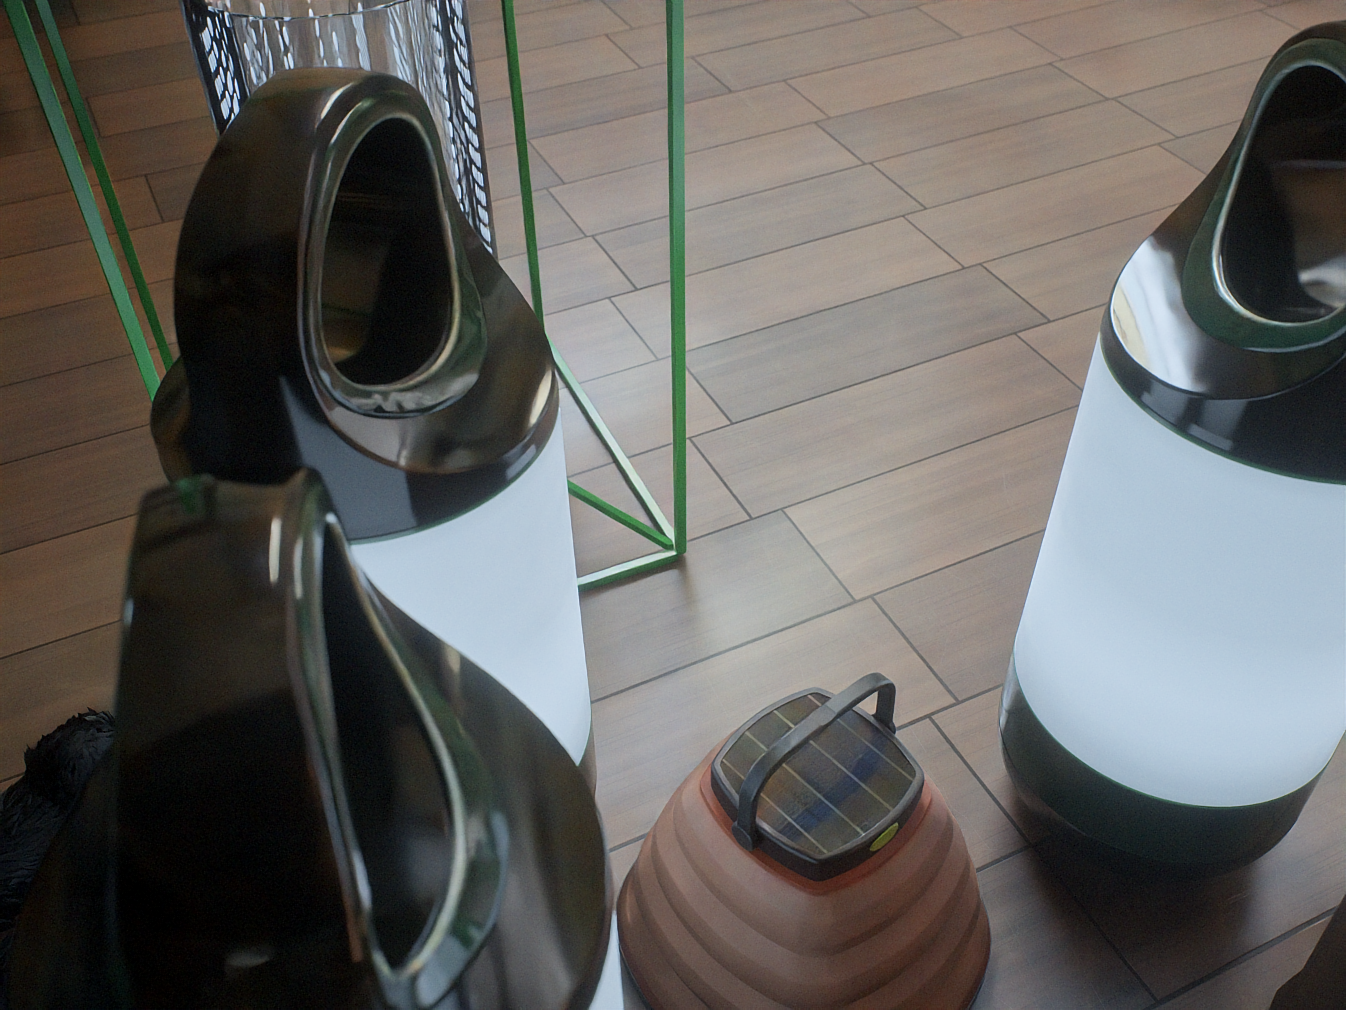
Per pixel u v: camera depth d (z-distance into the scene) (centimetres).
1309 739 41.6
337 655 25.3
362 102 31.2
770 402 70.7
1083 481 40.1
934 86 98.5
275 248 28.2
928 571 61.2
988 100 96.6
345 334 35.0
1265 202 37.8
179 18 109.1
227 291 28.2
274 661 18.0
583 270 80.5
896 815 39.8
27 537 63.6
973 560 61.7
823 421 69.4
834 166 89.7
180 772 17.1
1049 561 43.6
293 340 28.5
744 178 88.7
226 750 17.3
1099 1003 45.7
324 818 17.2
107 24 108.3
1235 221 37.6
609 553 62.3
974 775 52.7
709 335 75.3
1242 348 34.4
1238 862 46.1
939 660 57.2
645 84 99.4
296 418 29.8
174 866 16.8
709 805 41.3
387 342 34.7
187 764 17.1
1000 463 66.7
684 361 54.0
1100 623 41.1
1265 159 37.8
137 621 18.3
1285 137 37.6
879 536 62.9
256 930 16.8
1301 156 37.7
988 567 61.3
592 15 108.9
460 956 21.5
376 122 31.7
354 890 17.5
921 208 85.4
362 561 33.1
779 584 60.6
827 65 101.4
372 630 25.4
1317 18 106.1
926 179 88.2
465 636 36.2
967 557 61.8
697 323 76.2
